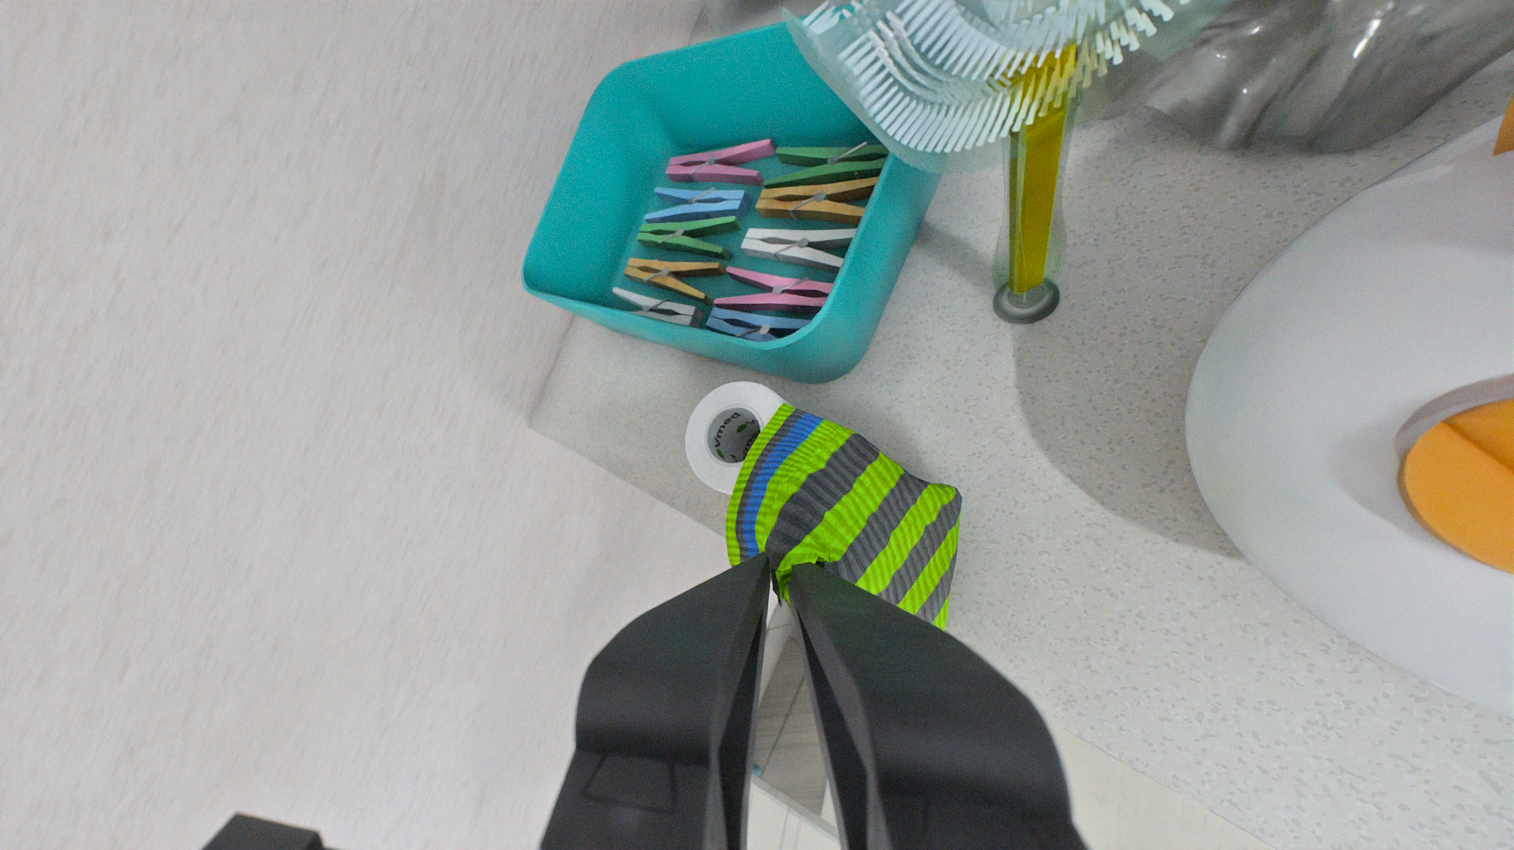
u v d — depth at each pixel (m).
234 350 0.237
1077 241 0.193
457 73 0.269
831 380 0.233
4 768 0.225
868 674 0.065
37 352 0.194
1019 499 0.185
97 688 0.241
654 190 0.331
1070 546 0.173
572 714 0.558
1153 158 0.185
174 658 0.260
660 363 0.309
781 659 1.073
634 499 0.513
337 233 0.253
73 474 0.211
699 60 0.255
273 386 0.253
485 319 0.327
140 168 0.198
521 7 0.282
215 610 0.267
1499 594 0.080
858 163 0.244
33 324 0.191
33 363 0.194
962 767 0.054
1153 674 0.155
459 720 0.429
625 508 0.507
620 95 0.301
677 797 0.059
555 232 0.306
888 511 0.147
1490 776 0.118
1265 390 0.105
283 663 0.302
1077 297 0.189
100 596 0.230
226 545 0.261
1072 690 0.165
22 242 0.183
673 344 0.278
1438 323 0.087
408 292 0.287
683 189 0.330
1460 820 0.119
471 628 0.405
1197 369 0.122
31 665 0.221
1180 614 0.154
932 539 0.162
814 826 0.246
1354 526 0.091
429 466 0.332
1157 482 0.164
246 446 0.253
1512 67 0.141
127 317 0.208
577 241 0.318
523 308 0.345
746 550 0.144
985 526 0.189
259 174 0.224
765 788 0.267
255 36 0.209
